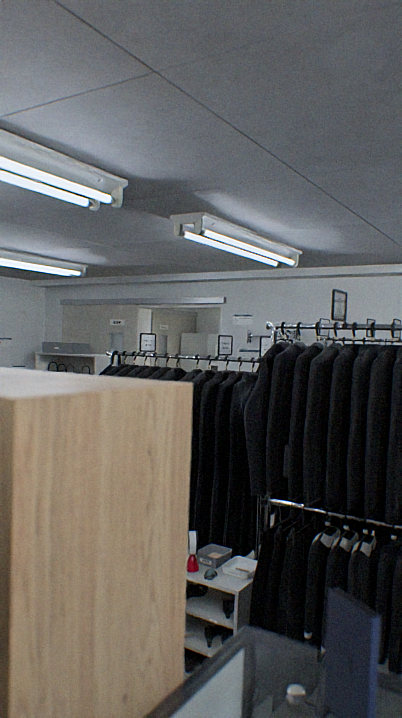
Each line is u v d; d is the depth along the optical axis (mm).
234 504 3050
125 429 798
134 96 1506
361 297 4782
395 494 2017
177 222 2916
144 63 1330
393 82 1375
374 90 1422
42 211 2943
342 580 2267
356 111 1555
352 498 2090
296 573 2395
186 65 1326
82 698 745
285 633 2319
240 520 3124
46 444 672
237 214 2868
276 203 2615
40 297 6817
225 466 3147
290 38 1192
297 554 2407
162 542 888
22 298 6586
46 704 690
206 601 2835
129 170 2175
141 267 5132
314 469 2210
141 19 1139
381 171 2082
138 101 1537
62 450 695
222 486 3116
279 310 5193
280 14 1106
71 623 721
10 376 956
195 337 8028
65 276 6114
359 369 2092
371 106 1519
